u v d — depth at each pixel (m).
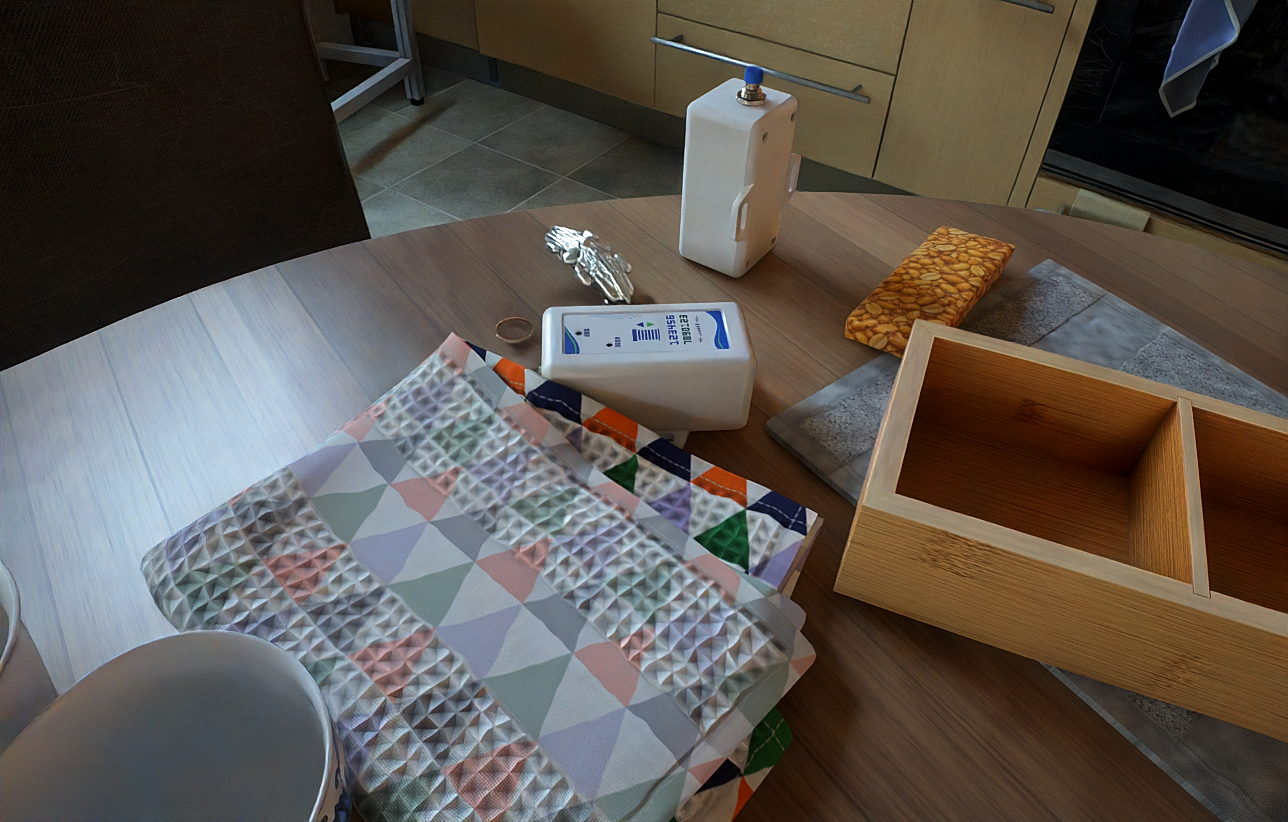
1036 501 0.312
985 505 0.310
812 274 0.438
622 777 0.224
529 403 0.318
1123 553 0.296
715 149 0.388
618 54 2.000
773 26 1.732
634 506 0.296
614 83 2.059
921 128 1.684
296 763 0.233
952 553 0.251
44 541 0.294
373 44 2.584
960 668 0.274
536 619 0.258
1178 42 1.260
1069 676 0.267
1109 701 0.261
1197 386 0.378
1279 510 0.304
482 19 2.176
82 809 0.202
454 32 2.262
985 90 1.565
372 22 2.524
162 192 0.572
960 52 1.548
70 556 0.290
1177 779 0.245
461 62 2.414
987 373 0.315
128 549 0.294
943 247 0.433
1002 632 0.267
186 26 0.541
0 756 0.183
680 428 0.343
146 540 0.297
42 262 0.541
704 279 0.431
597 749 0.229
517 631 0.255
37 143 0.516
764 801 0.240
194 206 0.589
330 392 0.358
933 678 0.271
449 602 0.261
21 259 0.534
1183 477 0.266
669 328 0.335
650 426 0.340
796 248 0.456
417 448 0.308
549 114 2.279
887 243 0.463
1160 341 0.401
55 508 0.306
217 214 0.602
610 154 2.123
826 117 1.790
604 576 0.270
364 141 2.125
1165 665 0.248
